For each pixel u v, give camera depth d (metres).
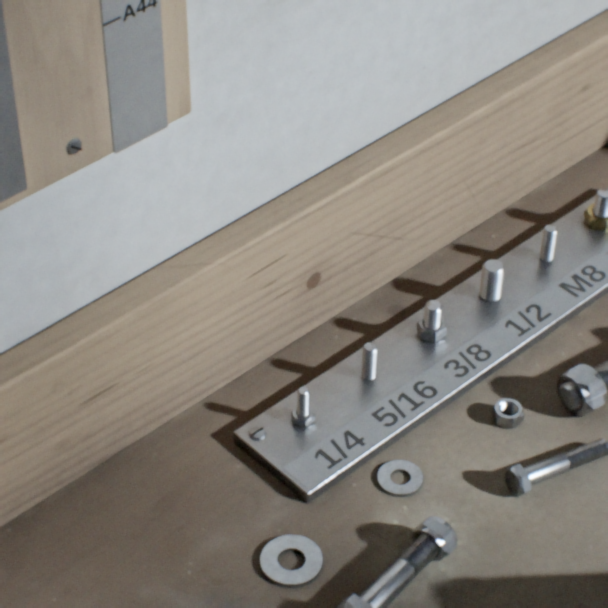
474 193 0.931
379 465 0.819
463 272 0.925
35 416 0.759
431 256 0.935
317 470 0.806
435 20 0.851
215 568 0.771
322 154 0.844
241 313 0.832
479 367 0.859
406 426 0.829
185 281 0.785
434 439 0.833
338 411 0.835
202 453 0.824
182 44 0.704
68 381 0.762
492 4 0.880
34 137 0.672
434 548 0.766
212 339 0.826
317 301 0.876
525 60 0.923
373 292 0.912
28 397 0.748
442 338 0.873
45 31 0.645
